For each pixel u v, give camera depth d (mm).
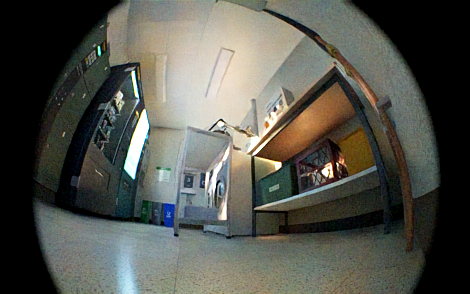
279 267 286
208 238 1050
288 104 1439
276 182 1170
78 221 318
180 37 1211
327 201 1016
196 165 1966
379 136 541
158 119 3133
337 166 651
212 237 1166
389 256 106
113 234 417
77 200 501
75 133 518
